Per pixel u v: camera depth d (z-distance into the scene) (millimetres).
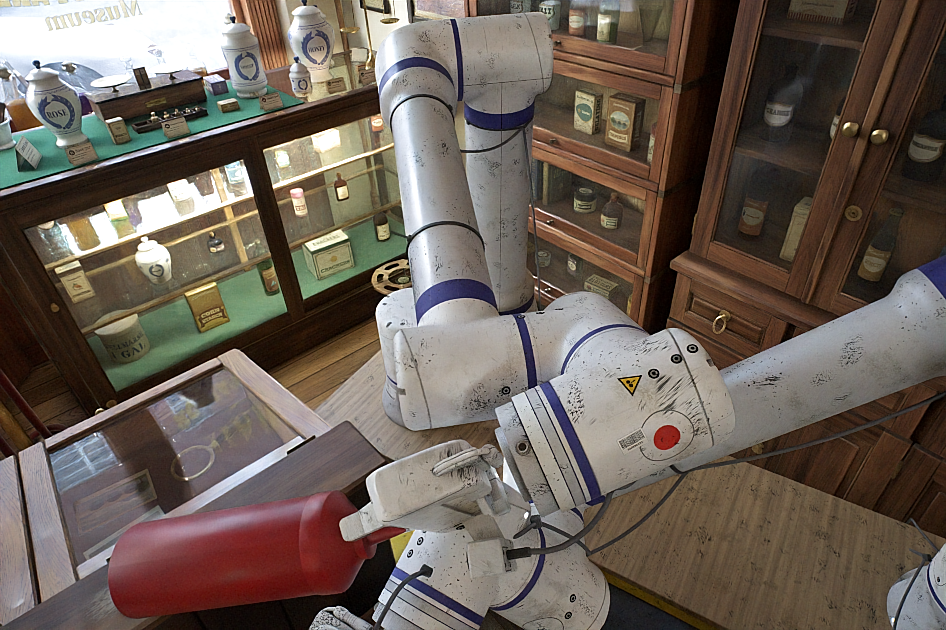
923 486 1460
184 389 1264
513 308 1248
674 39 1464
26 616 742
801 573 1099
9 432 1913
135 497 1188
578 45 1685
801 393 591
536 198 2246
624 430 444
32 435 2437
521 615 616
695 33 1440
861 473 1575
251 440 1294
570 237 2046
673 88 1524
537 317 579
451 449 414
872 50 1197
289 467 907
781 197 1739
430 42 880
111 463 1244
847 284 1543
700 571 1111
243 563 467
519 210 1107
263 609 895
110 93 2209
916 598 985
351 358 2763
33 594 798
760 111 1618
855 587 1075
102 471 1238
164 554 482
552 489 448
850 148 1305
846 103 1275
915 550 1076
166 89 2267
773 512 1201
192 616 802
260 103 2265
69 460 1181
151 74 5038
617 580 1132
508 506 532
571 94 2163
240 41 2265
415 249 661
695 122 1622
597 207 2200
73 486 1211
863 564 1108
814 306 1542
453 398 546
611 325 537
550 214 2085
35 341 2767
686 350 458
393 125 819
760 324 1615
